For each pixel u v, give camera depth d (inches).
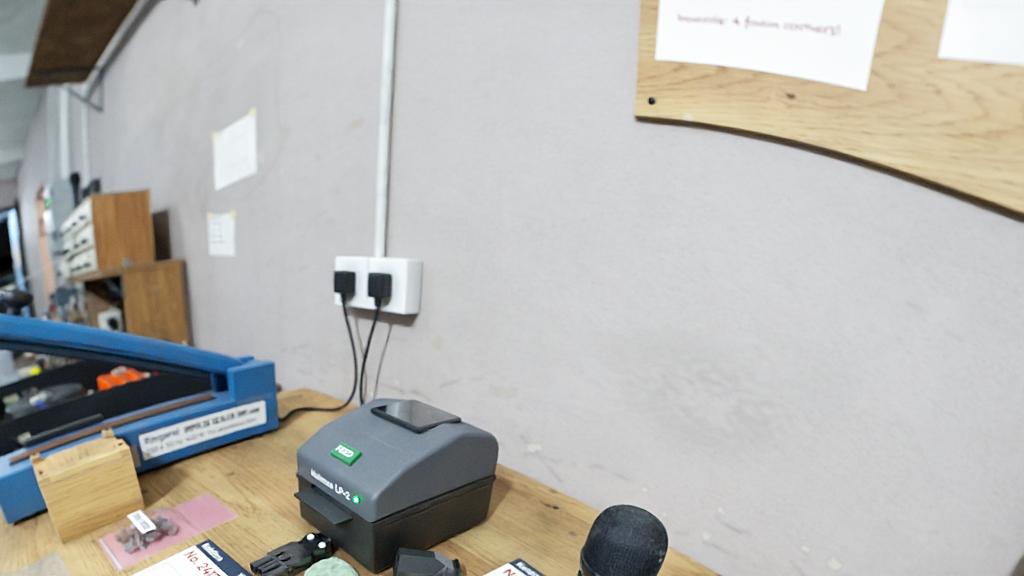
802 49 5.49
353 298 28.05
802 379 13.23
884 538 12.58
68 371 40.94
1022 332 5.00
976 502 8.62
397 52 16.94
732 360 15.22
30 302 16.08
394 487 15.90
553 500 23.65
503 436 26.35
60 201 71.51
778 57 6.31
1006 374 6.07
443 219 21.98
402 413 18.02
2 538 19.20
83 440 21.43
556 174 16.37
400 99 18.99
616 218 15.72
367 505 15.98
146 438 23.24
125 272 41.11
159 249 49.72
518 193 18.23
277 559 17.63
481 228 20.73
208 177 35.40
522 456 25.97
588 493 23.72
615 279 17.34
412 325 27.44
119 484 19.73
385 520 16.51
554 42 11.87
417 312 26.39
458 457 17.37
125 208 38.23
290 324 36.56
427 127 19.15
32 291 189.42
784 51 5.99
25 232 161.71
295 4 17.93
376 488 15.72
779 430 14.90
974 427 7.88
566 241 18.00
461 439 16.91
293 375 39.47
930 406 9.20
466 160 18.97
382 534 16.81
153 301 45.45
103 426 22.59
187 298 49.02
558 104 14.03
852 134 6.33
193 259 44.16
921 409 9.57
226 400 25.93
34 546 18.75
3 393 36.85
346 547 18.33
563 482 24.64
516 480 25.23
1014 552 7.53
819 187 8.72
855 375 11.37
